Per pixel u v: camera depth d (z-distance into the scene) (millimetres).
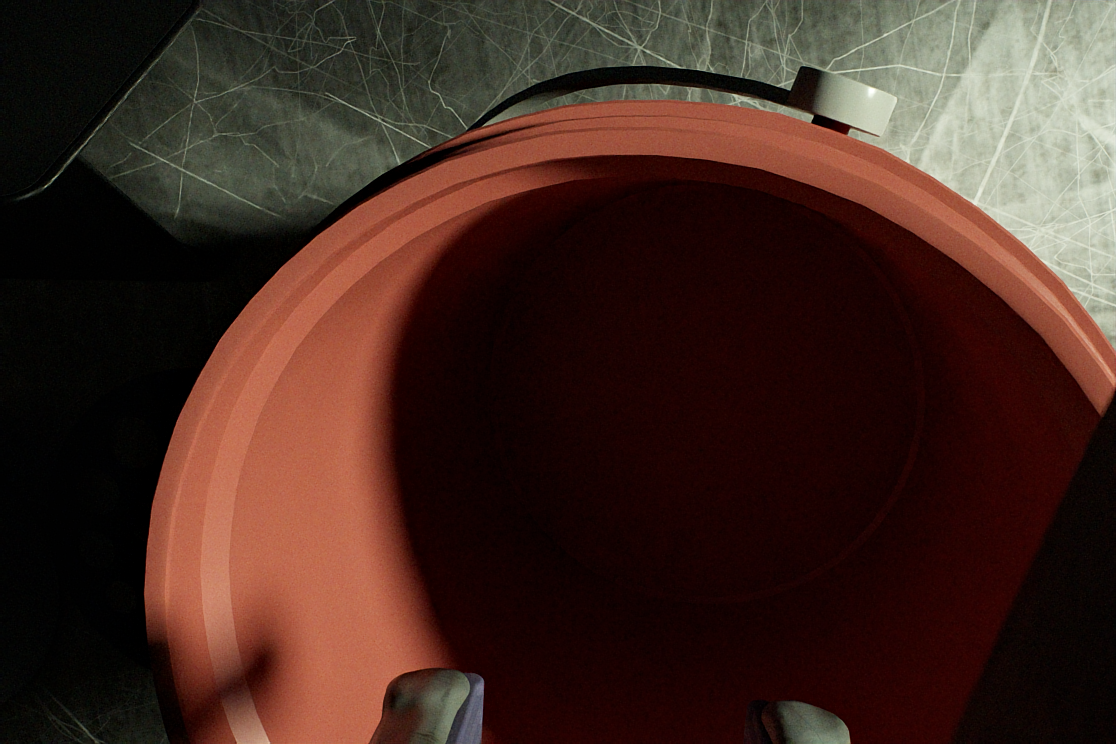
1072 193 357
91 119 332
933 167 363
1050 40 350
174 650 215
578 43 375
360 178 397
